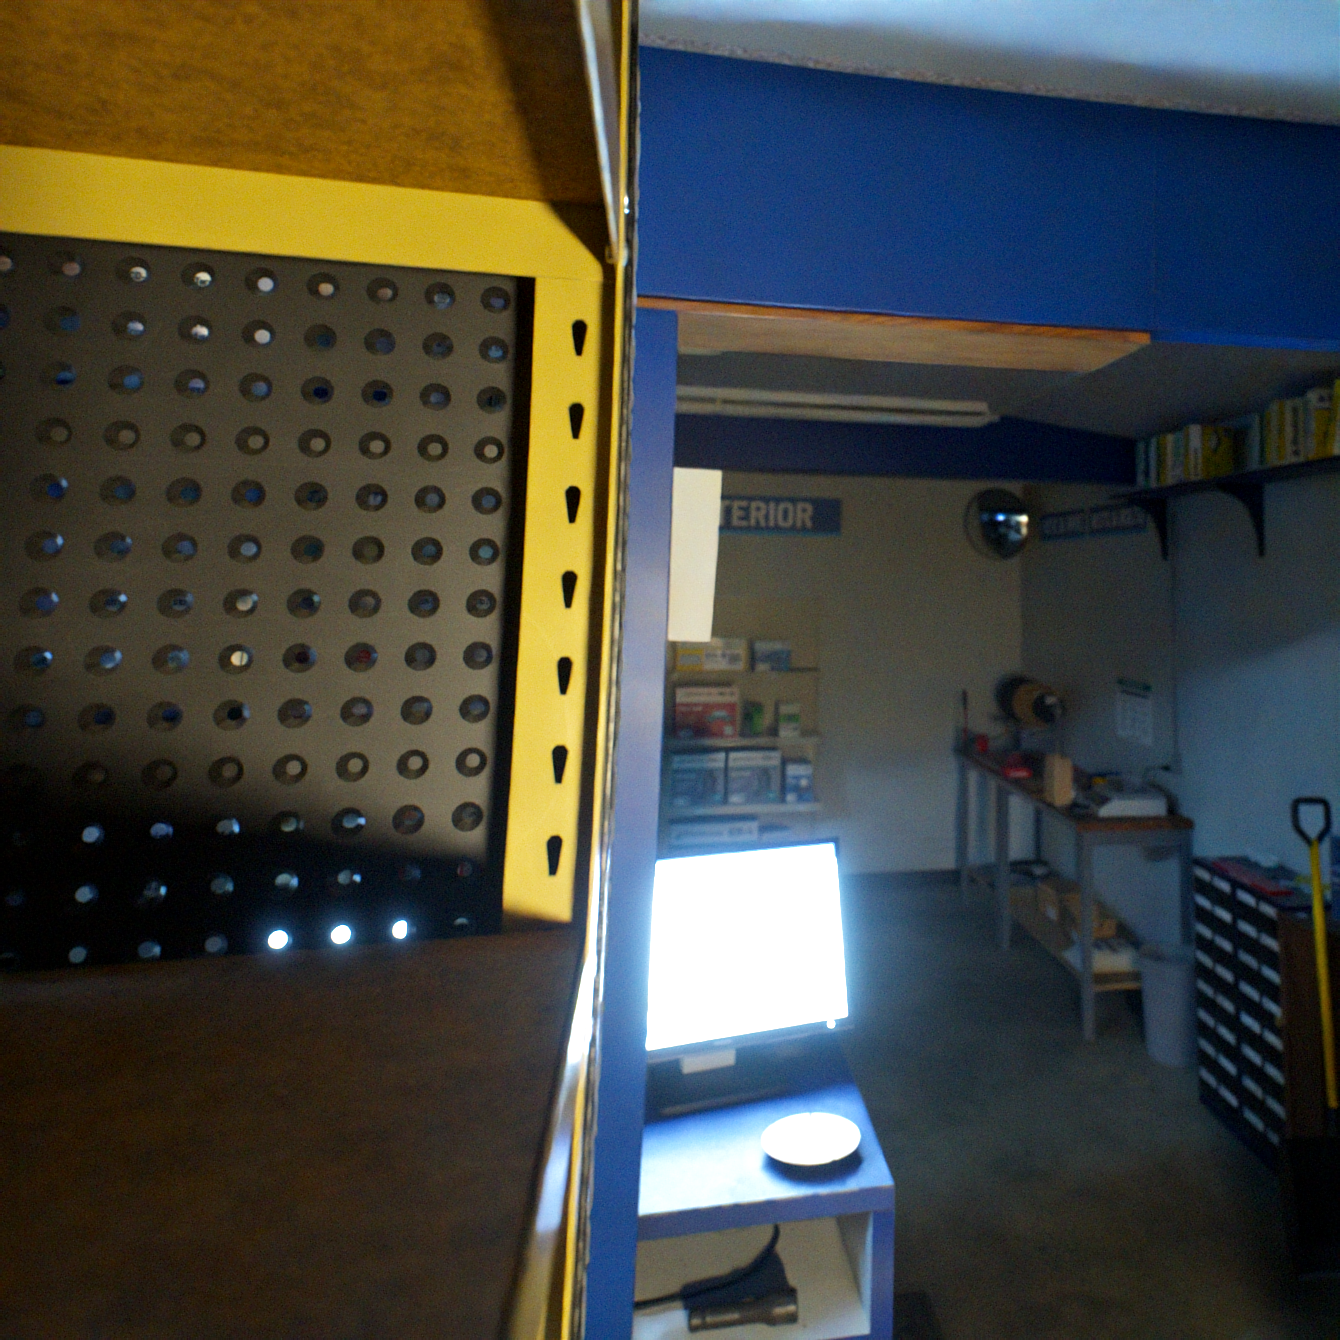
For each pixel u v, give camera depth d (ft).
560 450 1.649
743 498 23.434
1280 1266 11.037
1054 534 22.609
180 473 1.738
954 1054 15.468
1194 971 15.343
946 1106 13.995
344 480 1.786
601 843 1.665
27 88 1.338
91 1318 0.784
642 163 5.715
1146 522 18.397
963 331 6.079
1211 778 16.115
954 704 24.117
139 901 1.689
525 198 1.648
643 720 5.507
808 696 23.188
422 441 1.820
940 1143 13.113
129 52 1.237
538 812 1.602
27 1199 0.930
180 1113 1.070
